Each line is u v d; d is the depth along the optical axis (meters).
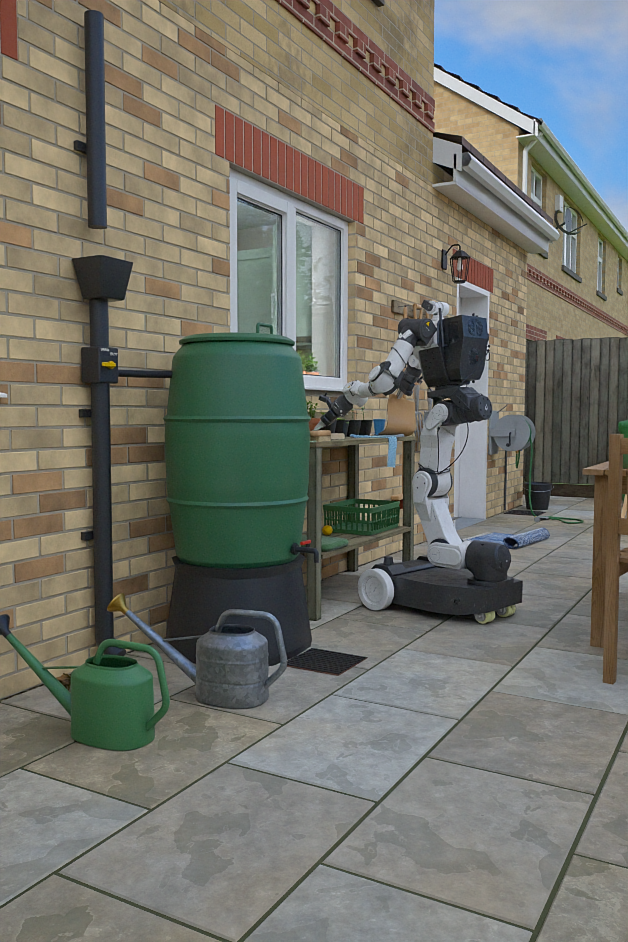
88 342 2.943
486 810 1.925
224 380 2.933
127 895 1.584
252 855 1.728
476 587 3.608
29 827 1.842
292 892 1.594
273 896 1.581
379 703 2.641
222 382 2.933
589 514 7.595
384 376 3.625
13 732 2.389
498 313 7.390
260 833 1.818
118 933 1.466
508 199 6.596
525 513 7.608
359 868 1.679
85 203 2.905
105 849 1.751
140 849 1.751
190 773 2.120
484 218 6.777
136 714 2.264
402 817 1.891
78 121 2.866
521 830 1.833
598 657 3.137
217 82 3.561
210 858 1.716
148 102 3.178
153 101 3.202
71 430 2.885
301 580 3.239
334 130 4.526
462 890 1.602
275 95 3.975
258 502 2.969
